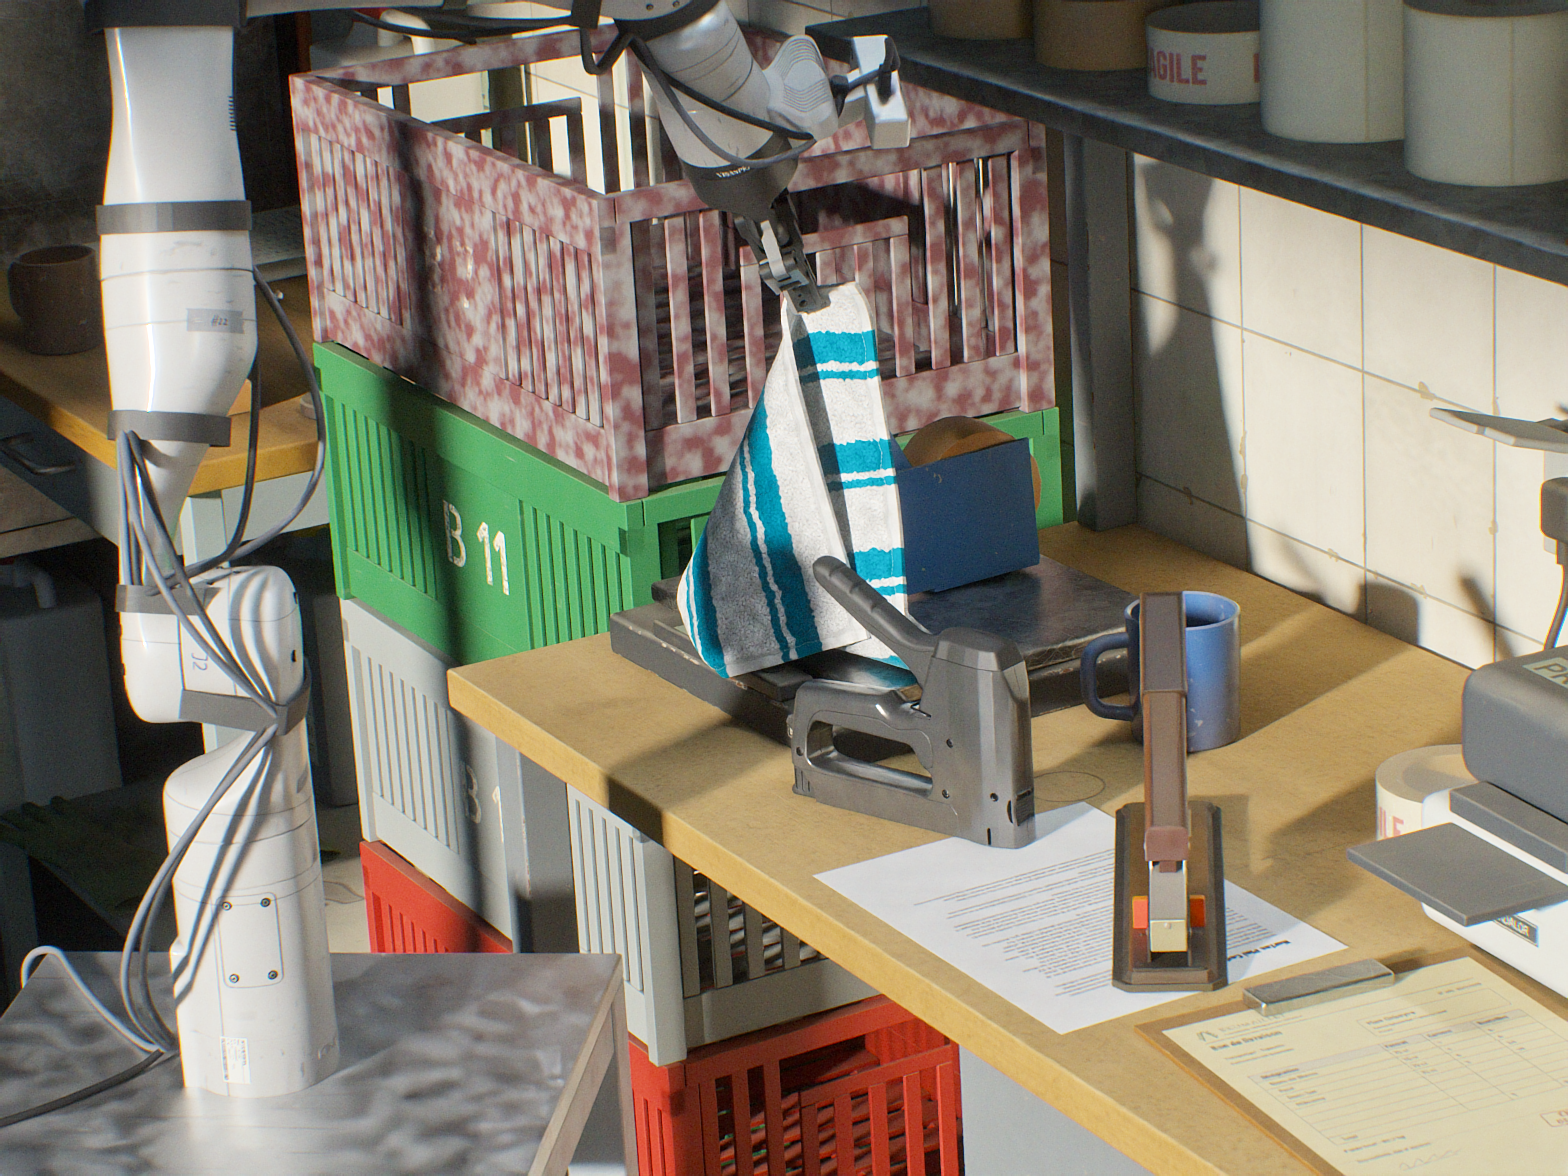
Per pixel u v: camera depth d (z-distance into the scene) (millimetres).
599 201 3165
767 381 2942
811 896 2701
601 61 2702
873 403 2911
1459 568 3025
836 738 2892
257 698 2516
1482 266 2927
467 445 3481
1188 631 2866
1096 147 3264
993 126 3324
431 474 3579
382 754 3830
